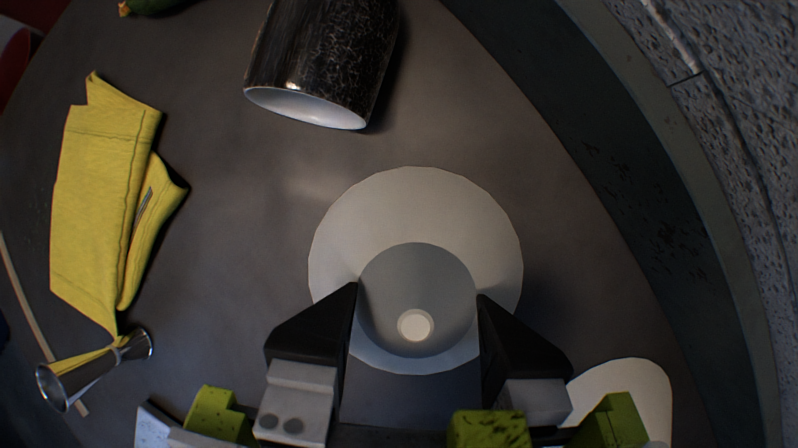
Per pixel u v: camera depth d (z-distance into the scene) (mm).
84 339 252
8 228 246
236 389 249
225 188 235
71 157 230
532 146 228
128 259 229
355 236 195
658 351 238
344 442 94
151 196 222
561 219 232
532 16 149
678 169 130
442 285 157
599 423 96
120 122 216
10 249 248
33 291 251
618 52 126
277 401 98
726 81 104
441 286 156
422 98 227
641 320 236
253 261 239
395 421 247
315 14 148
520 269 229
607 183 203
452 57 224
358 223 201
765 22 68
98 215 221
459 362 228
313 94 154
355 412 247
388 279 160
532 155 229
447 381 243
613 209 218
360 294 171
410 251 169
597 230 232
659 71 140
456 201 206
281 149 232
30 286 250
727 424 202
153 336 247
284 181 234
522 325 142
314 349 110
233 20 225
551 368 113
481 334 151
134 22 225
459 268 170
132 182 218
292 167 233
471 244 187
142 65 228
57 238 238
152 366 250
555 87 182
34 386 1281
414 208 195
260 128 231
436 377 243
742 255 131
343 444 93
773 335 150
